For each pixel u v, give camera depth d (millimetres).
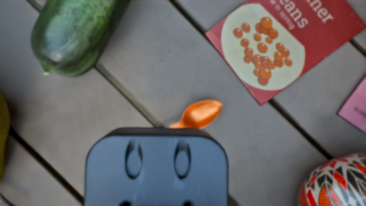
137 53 316
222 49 317
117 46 315
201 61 319
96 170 112
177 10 320
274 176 318
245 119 319
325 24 323
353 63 328
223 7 323
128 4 294
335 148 323
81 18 265
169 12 320
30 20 312
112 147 112
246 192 316
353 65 327
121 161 113
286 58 320
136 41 316
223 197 115
